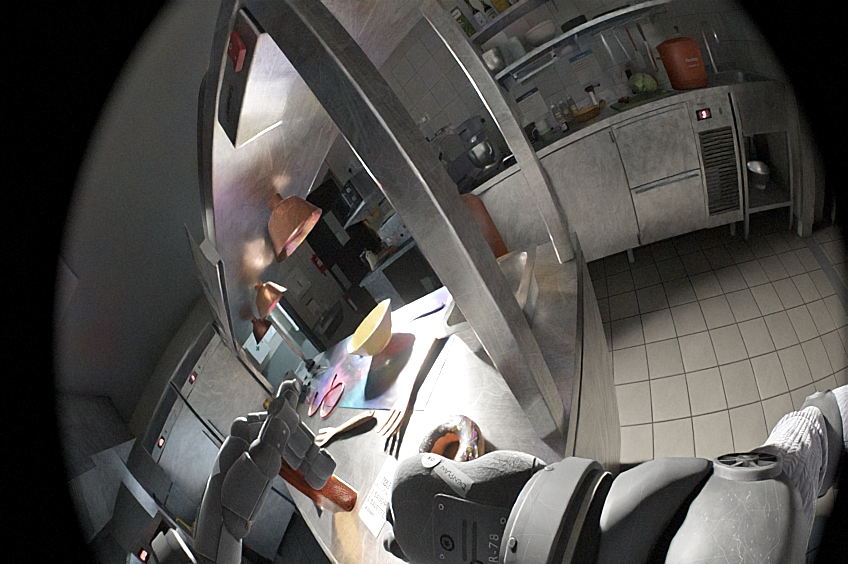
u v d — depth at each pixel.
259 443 0.113
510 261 0.433
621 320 1.291
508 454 0.110
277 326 1.429
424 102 1.758
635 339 1.154
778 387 0.376
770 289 0.523
